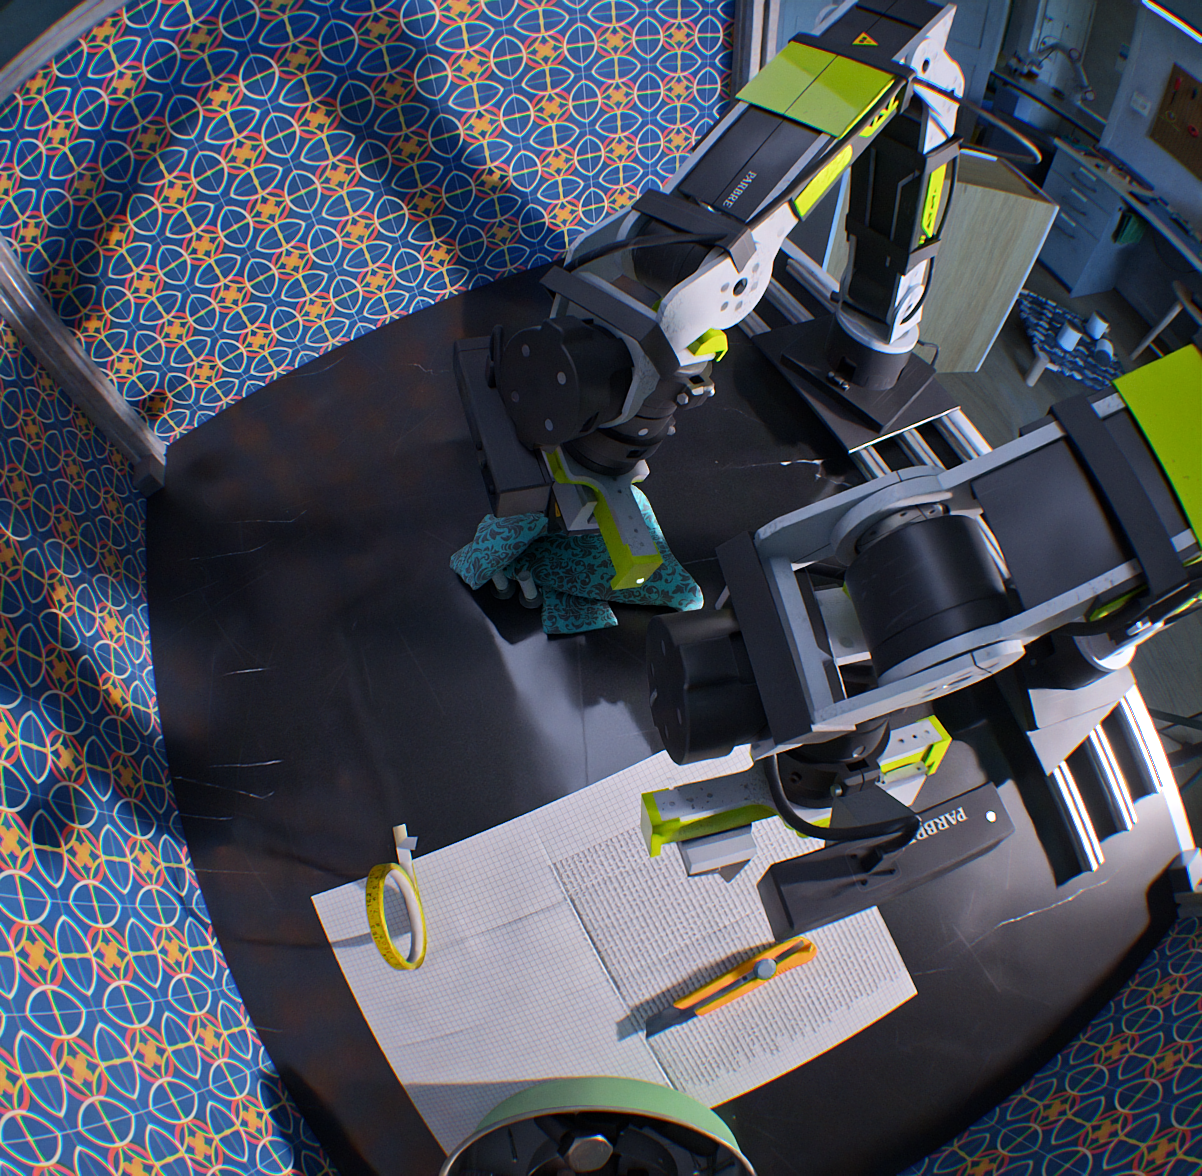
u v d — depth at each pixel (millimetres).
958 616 164
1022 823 445
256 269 542
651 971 426
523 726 511
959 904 424
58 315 402
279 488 624
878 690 172
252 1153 261
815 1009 401
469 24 381
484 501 598
